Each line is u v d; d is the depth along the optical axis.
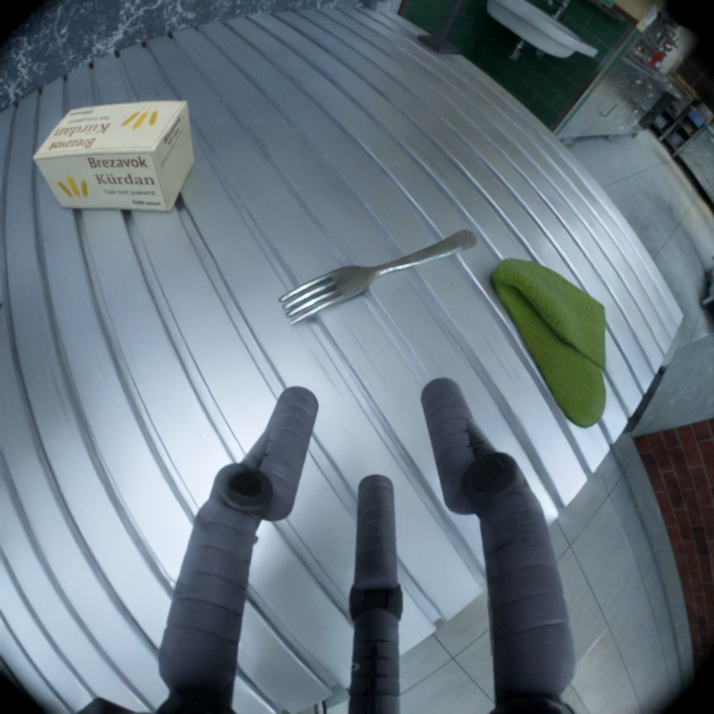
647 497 1.135
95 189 0.223
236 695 0.161
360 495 0.130
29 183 0.238
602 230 0.386
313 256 0.274
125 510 0.199
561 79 1.190
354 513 0.235
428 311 0.281
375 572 0.097
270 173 0.293
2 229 0.224
